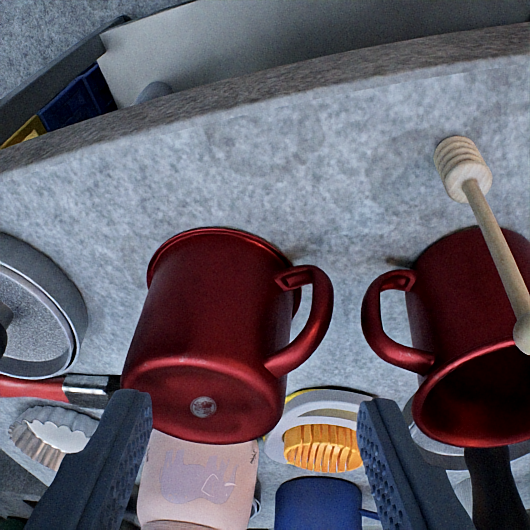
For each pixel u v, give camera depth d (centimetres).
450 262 21.3
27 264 25.1
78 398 34.3
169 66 79.5
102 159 22.1
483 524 25.6
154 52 77.9
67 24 91.9
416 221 22.7
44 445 44.2
